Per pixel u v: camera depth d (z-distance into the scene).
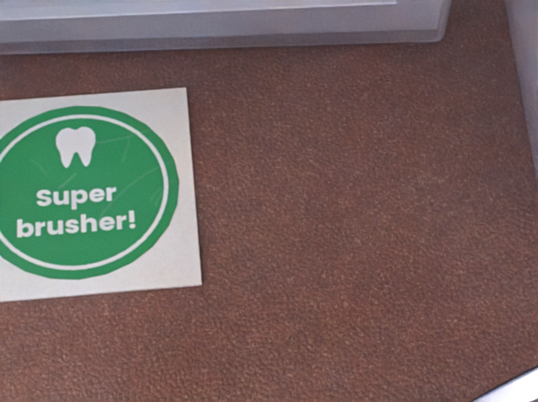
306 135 0.381
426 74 0.394
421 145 0.380
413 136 0.382
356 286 0.355
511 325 0.349
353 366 0.342
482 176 0.374
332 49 0.398
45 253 0.358
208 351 0.344
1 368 0.341
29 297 0.351
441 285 0.356
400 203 0.369
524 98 0.384
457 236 0.364
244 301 0.352
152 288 0.354
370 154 0.378
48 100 0.386
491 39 0.401
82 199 0.367
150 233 0.362
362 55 0.397
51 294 0.352
